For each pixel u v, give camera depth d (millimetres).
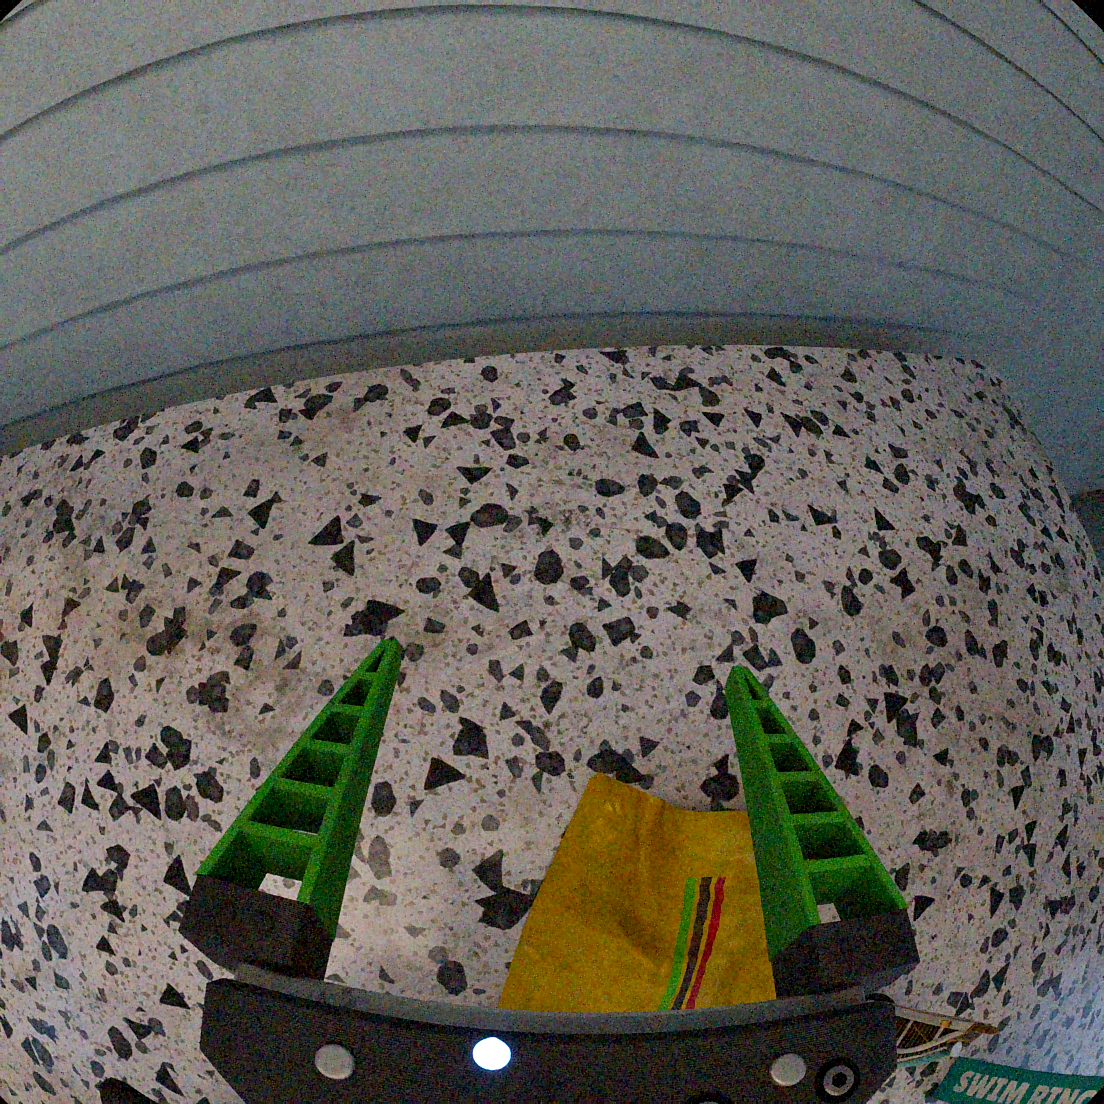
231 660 375
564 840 347
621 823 350
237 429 458
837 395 559
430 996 295
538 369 519
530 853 346
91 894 279
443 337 620
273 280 486
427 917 320
